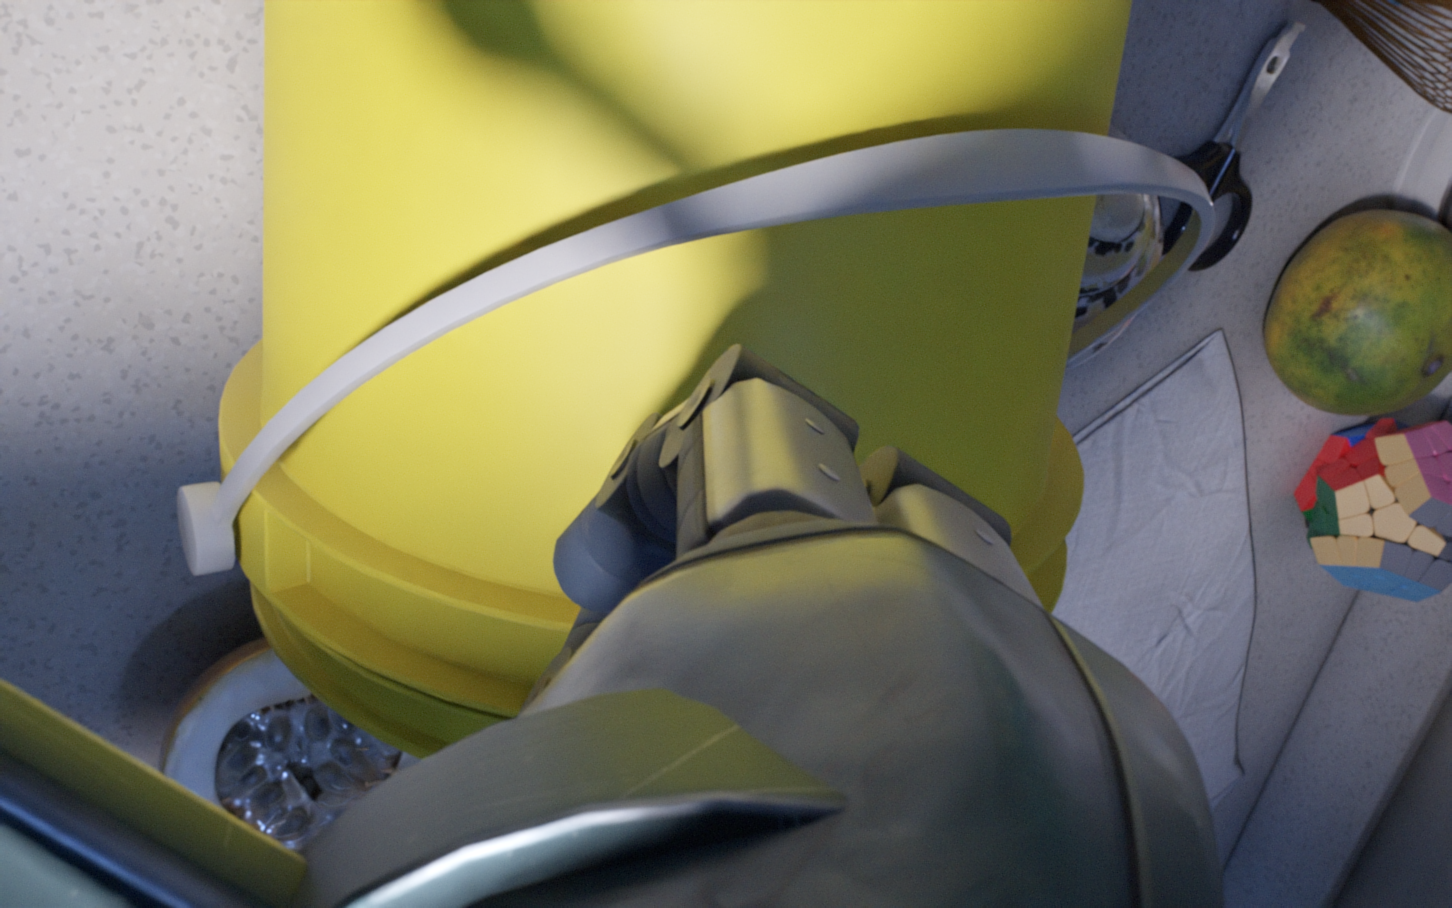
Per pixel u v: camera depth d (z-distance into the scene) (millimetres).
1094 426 545
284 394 254
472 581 233
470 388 222
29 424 328
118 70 298
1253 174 518
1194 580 643
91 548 353
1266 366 590
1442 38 535
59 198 305
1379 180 562
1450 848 746
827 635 80
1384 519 613
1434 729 744
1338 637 762
